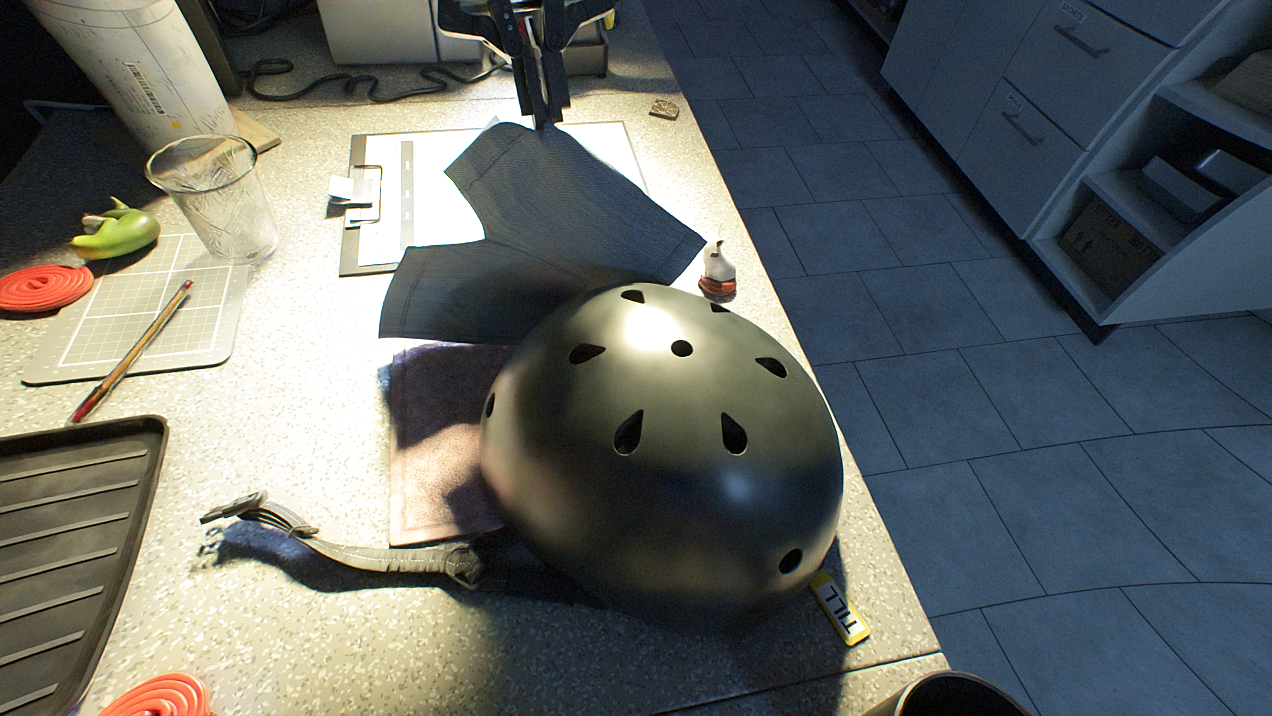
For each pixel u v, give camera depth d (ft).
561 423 1.258
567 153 1.377
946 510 5.003
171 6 2.035
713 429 1.197
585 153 1.391
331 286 1.982
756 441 1.209
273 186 2.255
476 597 1.438
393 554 1.461
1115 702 4.278
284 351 1.818
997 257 6.942
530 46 2.750
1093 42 5.697
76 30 1.944
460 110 2.628
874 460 5.238
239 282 1.954
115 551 1.434
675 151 2.558
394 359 1.811
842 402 5.579
